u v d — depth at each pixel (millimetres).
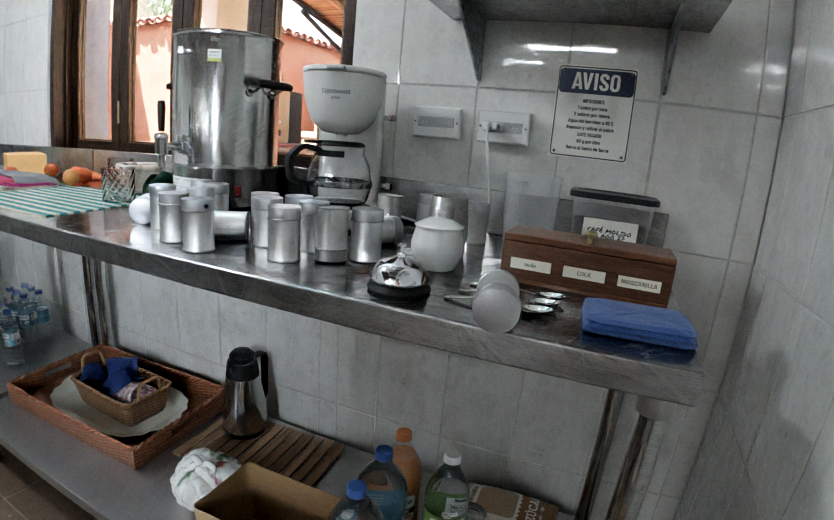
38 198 1082
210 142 1034
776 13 821
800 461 554
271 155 1143
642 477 523
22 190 1193
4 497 1200
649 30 925
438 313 561
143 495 1102
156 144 991
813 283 634
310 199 799
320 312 609
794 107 798
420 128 1134
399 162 1200
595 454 1084
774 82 854
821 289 603
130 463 1184
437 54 1104
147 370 1495
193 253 722
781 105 858
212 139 1033
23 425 1269
